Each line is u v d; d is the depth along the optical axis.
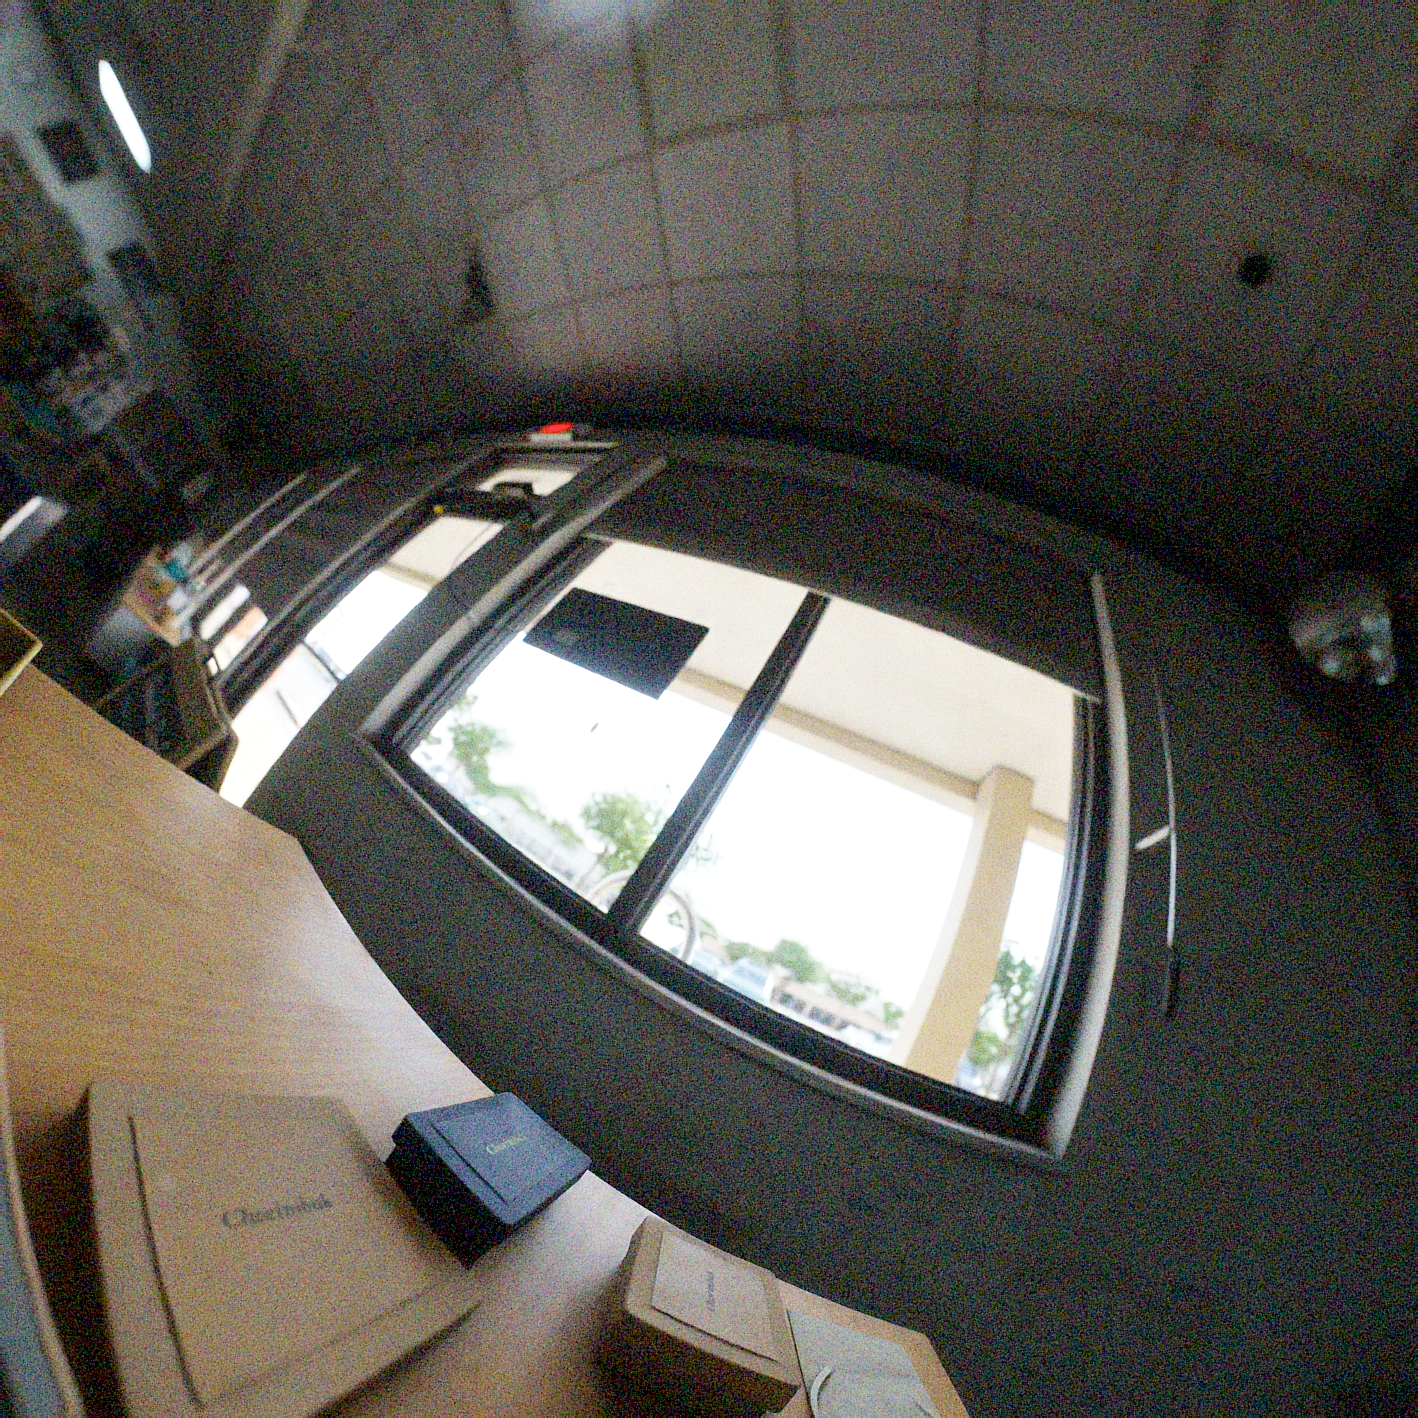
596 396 2.064
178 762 0.391
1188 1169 0.200
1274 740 0.536
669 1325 0.061
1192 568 0.934
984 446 1.297
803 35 0.393
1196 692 0.671
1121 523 1.111
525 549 1.312
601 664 1.060
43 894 0.053
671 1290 0.077
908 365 1.225
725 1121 0.440
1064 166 0.415
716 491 1.456
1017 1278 0.204
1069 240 0.572
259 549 2.471
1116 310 0.638
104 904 0.078
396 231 1.428
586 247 1.326
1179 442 0.771
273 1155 0.058
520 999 0.572
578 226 1.241
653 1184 0.390
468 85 0.675
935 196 0.685
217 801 0.236
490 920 0.654
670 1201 0.372
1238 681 0.654
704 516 1.349
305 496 3.127
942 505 1.213
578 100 0.725
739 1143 0.418
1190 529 0.924
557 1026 0.544
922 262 0.889
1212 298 0.413
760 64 0.509
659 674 1.017
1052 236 0.593
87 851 0.084
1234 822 0.481
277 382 3.453
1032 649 0.879
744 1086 0.469
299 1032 0.129
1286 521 0.613
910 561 1.110
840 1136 0.403
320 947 0.212
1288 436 0.472
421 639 1.127
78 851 0.079
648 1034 0.529
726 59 0.517
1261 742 0.547
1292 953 0.298
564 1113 0.461
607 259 1.354
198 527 3.298
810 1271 0.283
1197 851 0.484
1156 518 1.000
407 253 1.559
